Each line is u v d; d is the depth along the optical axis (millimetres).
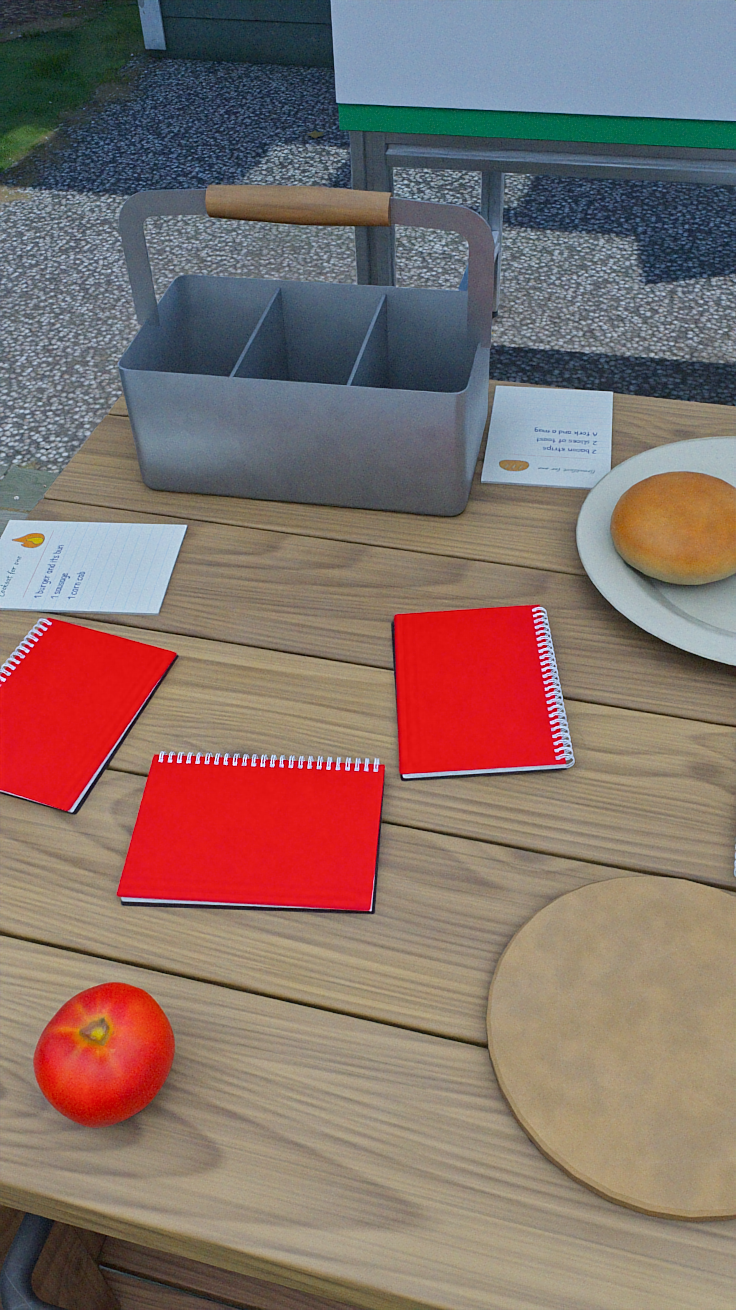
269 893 642
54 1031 535
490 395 1005
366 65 1389
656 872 651
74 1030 534
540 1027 575
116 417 1001
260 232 3225
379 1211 525
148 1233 534
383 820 685
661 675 758
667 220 3188
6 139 3782
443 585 829
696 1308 492
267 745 727
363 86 1407
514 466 925
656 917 617
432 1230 518
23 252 3190
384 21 1351
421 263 3057
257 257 3117
